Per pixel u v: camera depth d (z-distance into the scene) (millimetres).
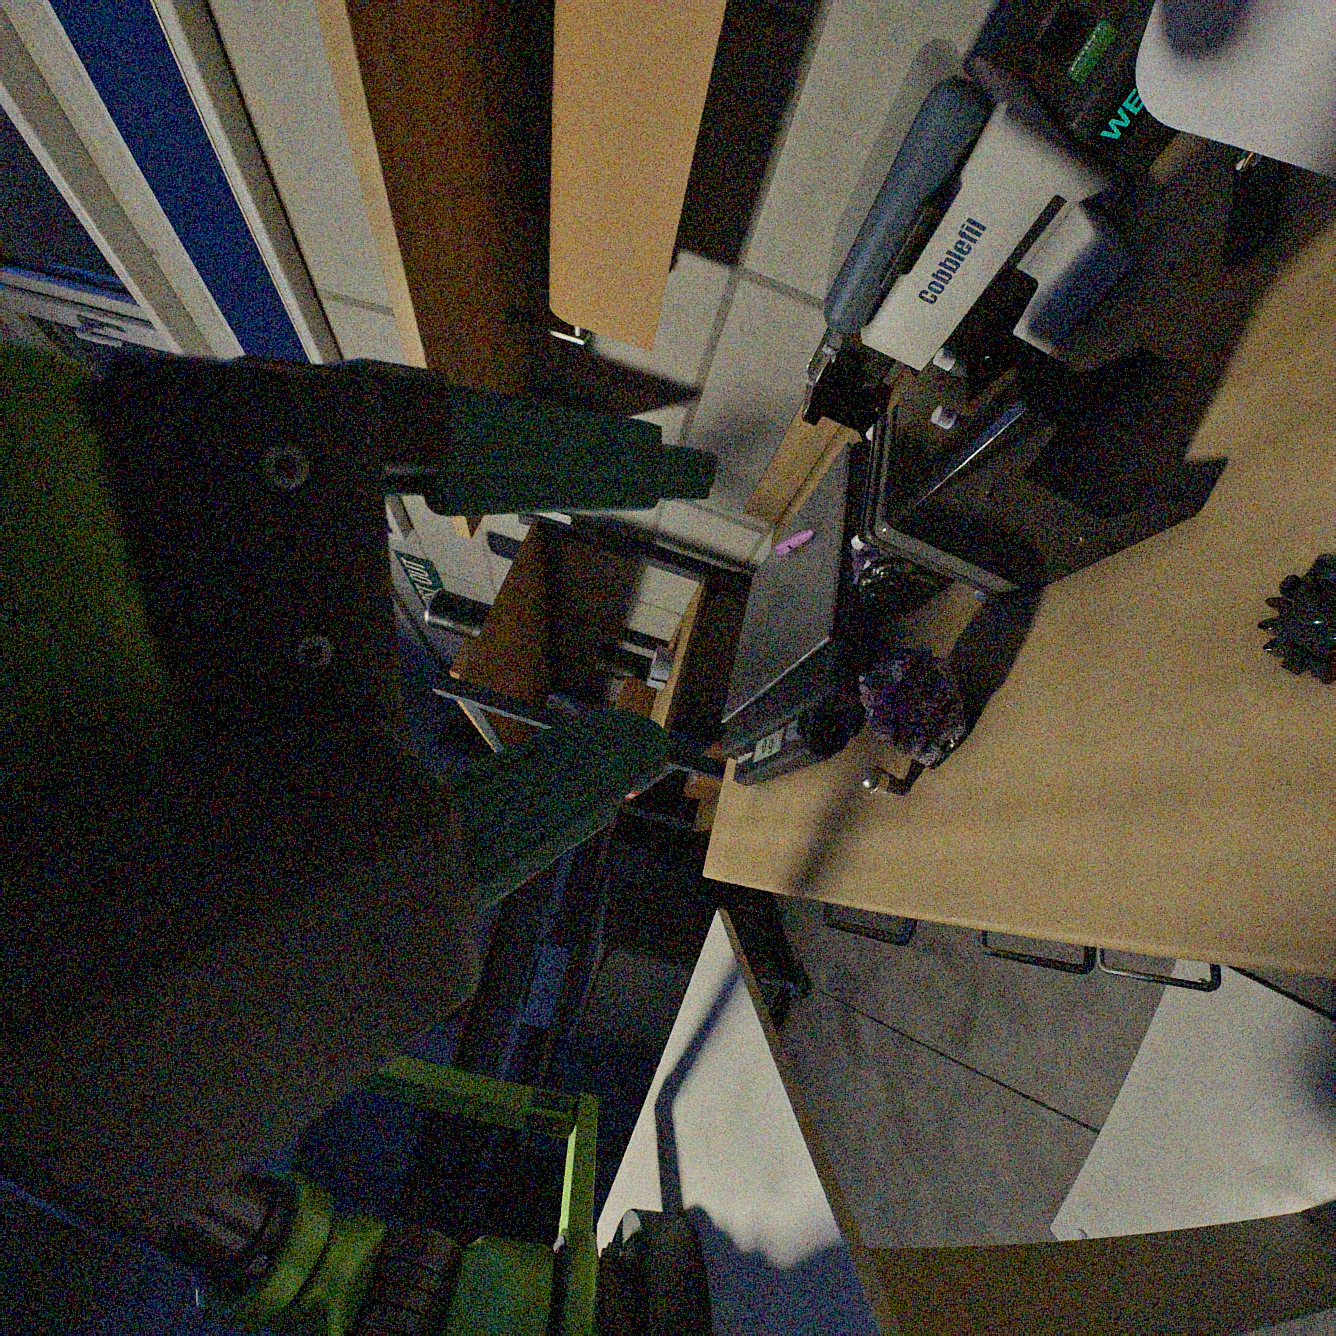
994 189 241
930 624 329
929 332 330
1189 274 180
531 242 552
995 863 212
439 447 54
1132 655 175
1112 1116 676
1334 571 110
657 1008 1695
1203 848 130
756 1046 333
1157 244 200
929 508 208
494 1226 3877
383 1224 261
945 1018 1118
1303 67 63
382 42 238
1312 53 60
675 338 640
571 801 109
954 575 250
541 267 581
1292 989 532
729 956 442
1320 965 94
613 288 478
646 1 269
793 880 406
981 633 273
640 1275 272
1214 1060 579
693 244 521
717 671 1665
